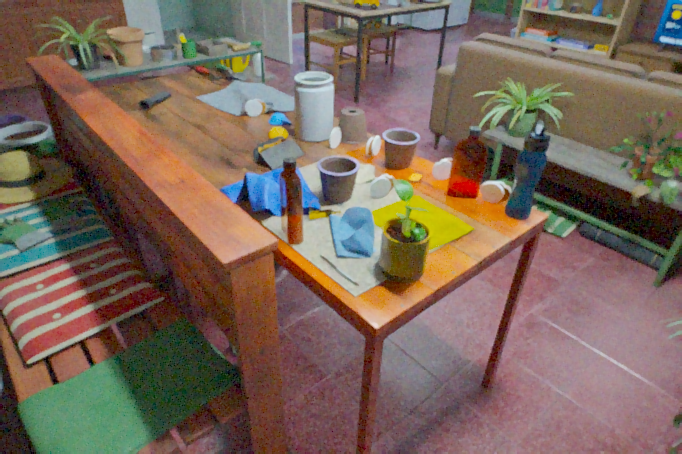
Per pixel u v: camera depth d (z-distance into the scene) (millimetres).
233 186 1348
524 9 4861
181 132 1730
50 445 1010
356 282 1037
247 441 1522
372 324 945
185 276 1299
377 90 4583
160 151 1241
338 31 4663
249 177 1242
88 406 1114
